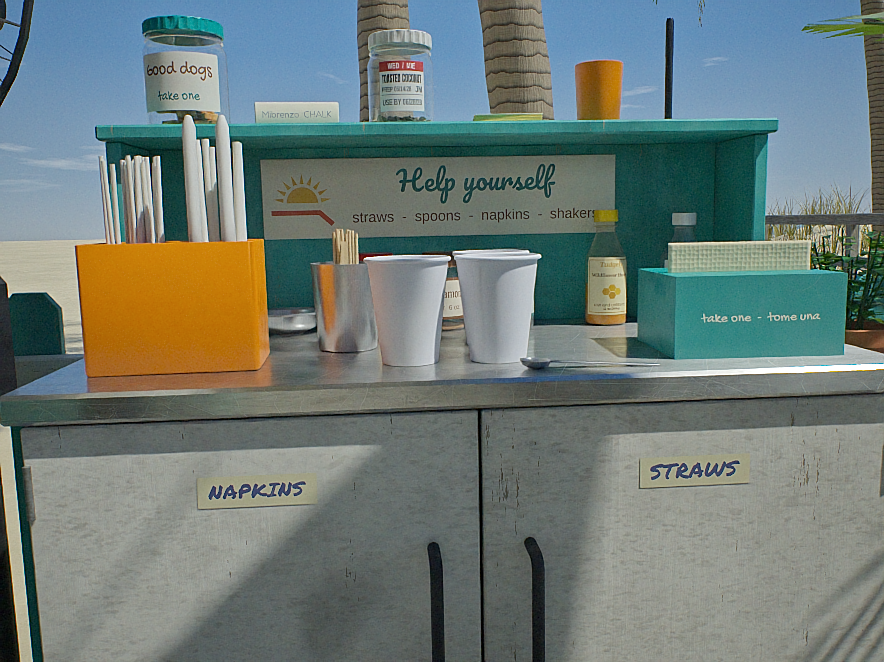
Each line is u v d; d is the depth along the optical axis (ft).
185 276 2.521
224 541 2.411
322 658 2.489
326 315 2.903
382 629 2.492
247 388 2.329
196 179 2.542
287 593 2.450
